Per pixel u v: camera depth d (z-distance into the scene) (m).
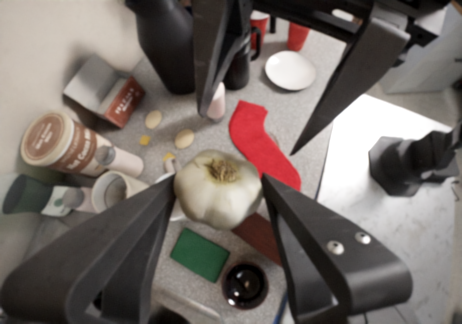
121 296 0.061
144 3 0.249
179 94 0.457
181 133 0.426
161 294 0.323
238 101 0.452
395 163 0.450
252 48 0.505
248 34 0.326
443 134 0.342
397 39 0.066
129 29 0.441
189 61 0.372
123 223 0.055
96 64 0.373
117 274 0.065
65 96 0.354
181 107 0.455
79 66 0.359
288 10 0.107
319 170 0.392
